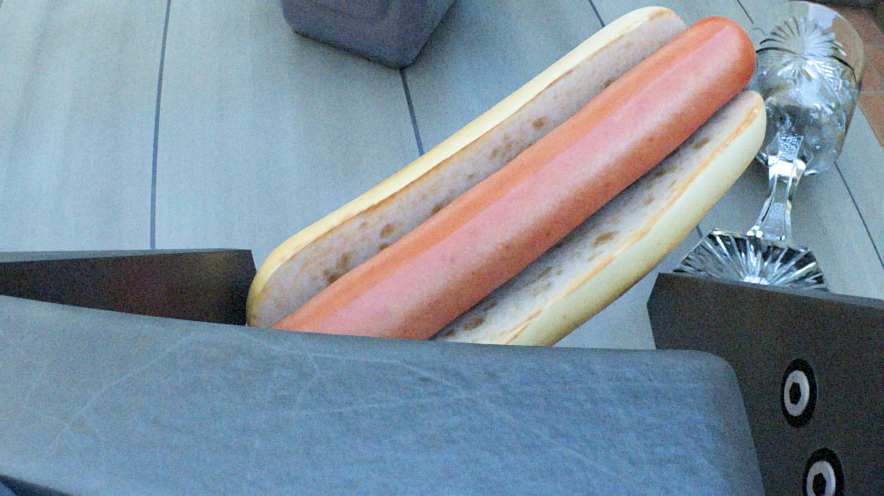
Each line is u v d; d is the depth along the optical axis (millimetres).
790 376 63
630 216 122
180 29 273
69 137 238
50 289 53
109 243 218
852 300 58
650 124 114
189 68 262
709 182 116
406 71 275
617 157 115
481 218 111
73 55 260
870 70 1547
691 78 115
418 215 123
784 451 62
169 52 266
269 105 257
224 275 105
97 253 71
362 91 266
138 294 73
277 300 112
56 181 227
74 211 222
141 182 232
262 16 282
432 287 107
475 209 112
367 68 273
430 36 287
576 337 225
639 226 116
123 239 220
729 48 115
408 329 107
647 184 128
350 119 258
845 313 54
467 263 109
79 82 252
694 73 115
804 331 62
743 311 79
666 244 117
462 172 124
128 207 226
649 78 116
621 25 125
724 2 338
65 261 56
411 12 237
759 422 70
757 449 69
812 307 61
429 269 107
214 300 101
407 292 106
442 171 121
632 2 322
